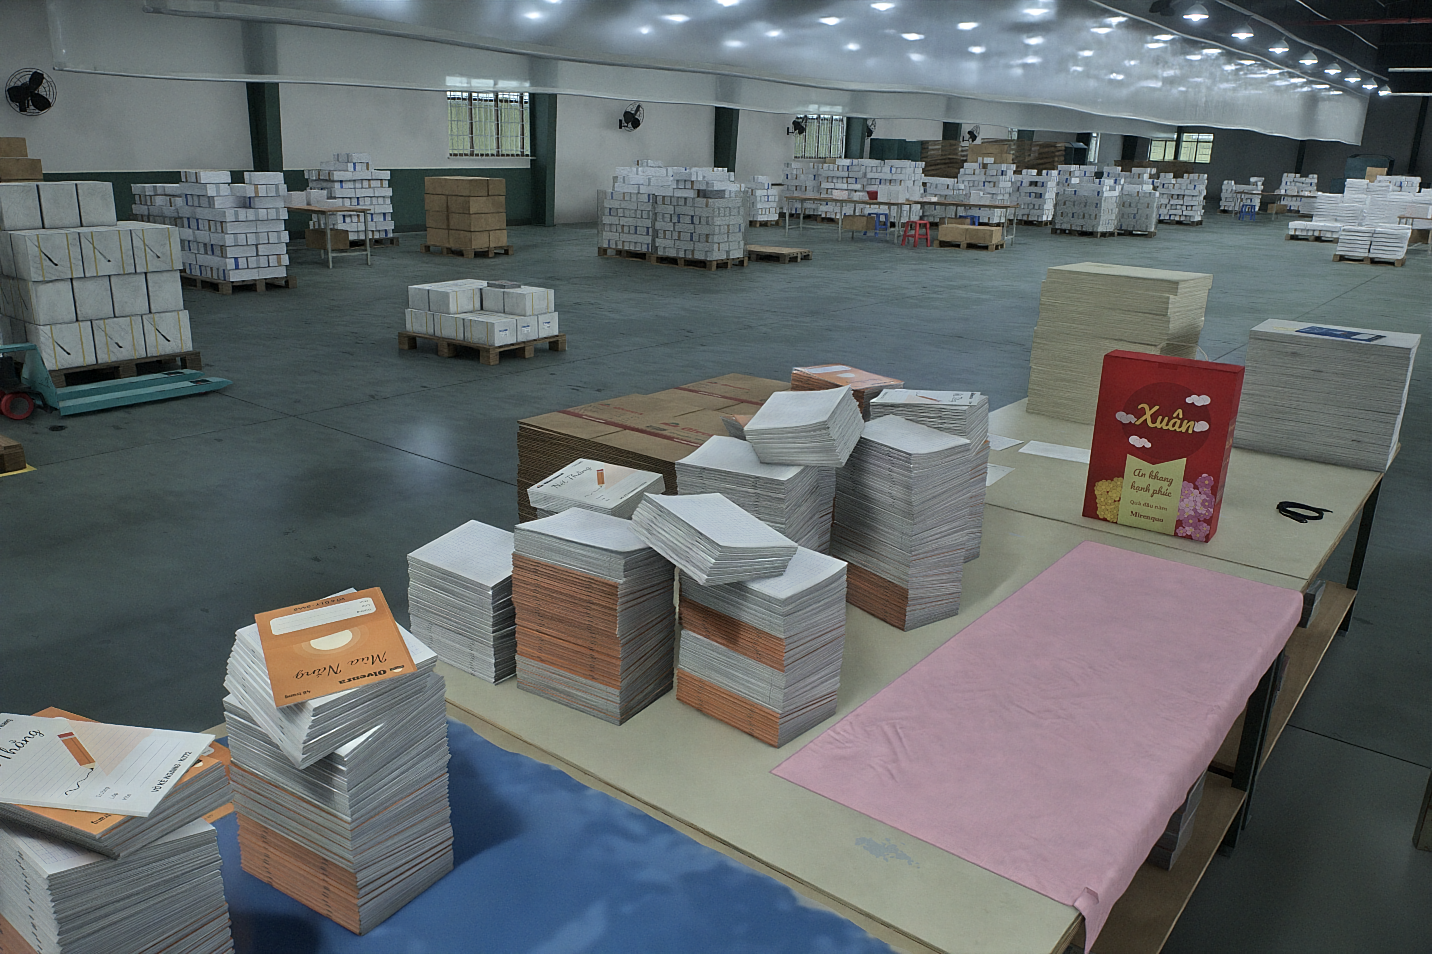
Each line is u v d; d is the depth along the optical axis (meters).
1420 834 2.819
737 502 2.145
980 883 1.512
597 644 1.880
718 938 1.394
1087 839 1.612
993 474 3.415
